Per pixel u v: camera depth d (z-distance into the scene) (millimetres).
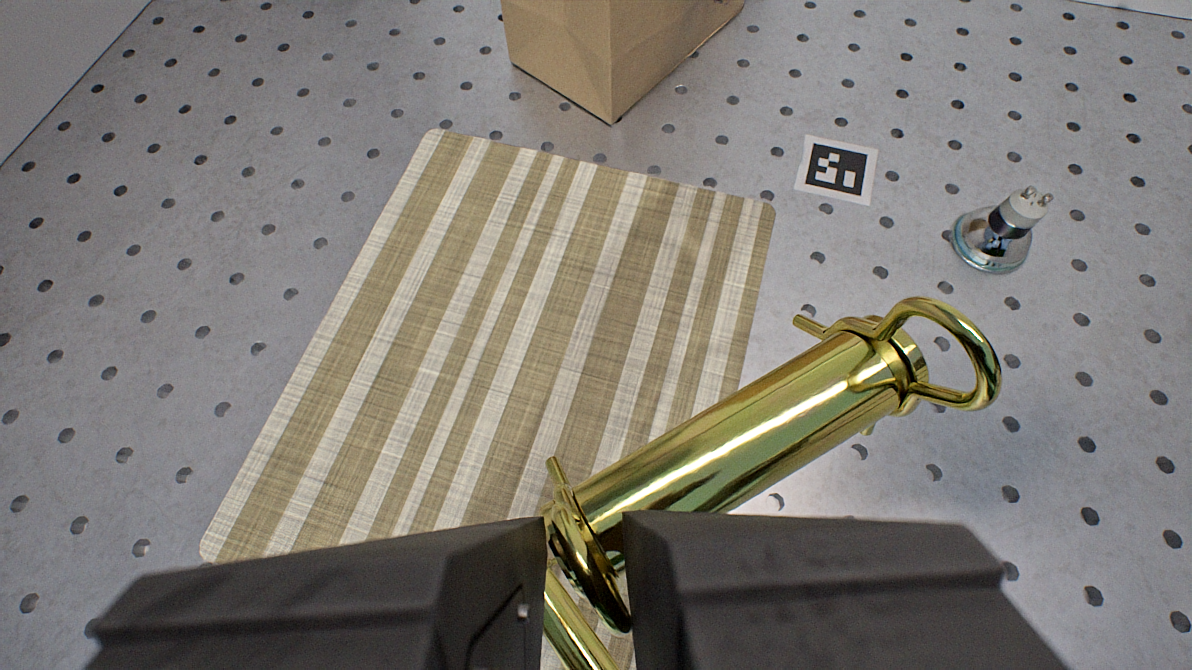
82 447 424
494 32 597
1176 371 430
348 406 431
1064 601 368
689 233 488
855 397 142
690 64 572
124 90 574
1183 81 549
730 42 584
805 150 524
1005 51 570
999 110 539
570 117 547
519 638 84
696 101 551
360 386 437
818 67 567
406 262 482
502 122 546
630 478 139
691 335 449
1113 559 378
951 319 116
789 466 142
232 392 439
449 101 558
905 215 492
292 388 437
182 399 437
